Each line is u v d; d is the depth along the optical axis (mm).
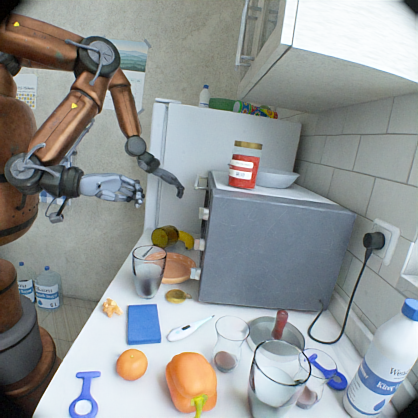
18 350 650
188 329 495
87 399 319
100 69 494
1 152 491
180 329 492
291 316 598
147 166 785
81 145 1510
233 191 582
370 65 373
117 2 1296
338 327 571
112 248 1699
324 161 821
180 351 451
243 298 584
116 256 1716
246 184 618
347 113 703
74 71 523
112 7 1303
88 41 479
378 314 485
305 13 351
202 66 1414
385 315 464
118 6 1303
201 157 985
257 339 501
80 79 482
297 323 573
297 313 612
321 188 821
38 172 419
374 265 524
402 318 308
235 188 627
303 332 544
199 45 1382
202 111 940
